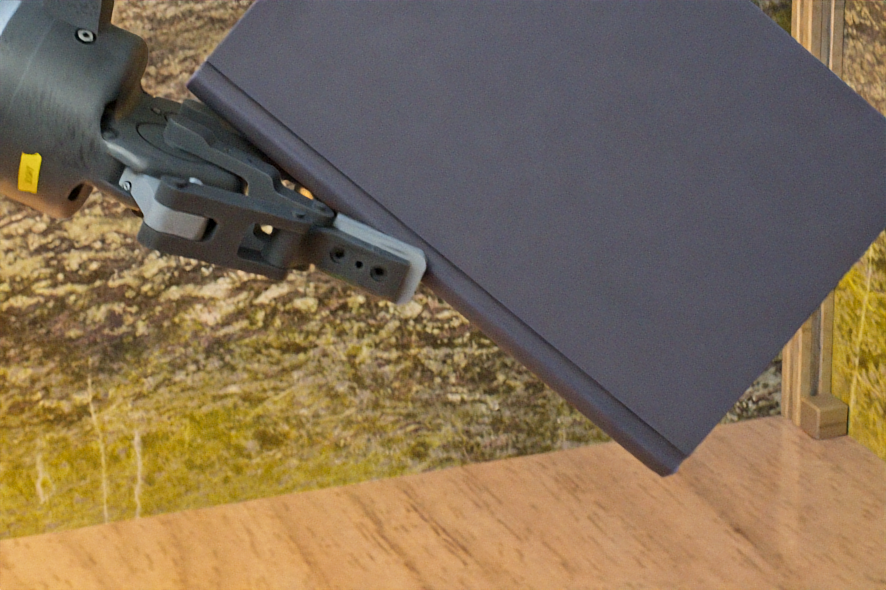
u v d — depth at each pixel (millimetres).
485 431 1671
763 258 805
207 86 783
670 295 804
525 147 793
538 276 799
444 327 1632
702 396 809
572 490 1625
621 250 800
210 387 1584
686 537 1542
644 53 794
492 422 1671
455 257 797
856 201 807
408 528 1568
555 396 1682
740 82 798
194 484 1604
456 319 1634
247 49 782
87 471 1573
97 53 771
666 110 796
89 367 1549
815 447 1691
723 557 1510
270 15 781
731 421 1742
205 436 1595
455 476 1655
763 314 807
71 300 1529
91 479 1575
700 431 811
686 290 804
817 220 806
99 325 1542
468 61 788
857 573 1481
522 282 799
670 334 805
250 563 1520
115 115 775
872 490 1611
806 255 806
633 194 798
